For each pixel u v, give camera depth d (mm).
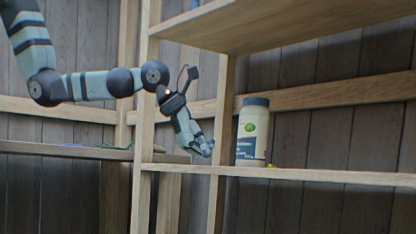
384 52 1126
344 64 1218
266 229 1465
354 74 1195
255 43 1328
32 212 2021
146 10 1321
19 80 1909
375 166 1152
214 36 1285
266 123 1242
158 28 1271
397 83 1065
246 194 1536
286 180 1392
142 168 1359
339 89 1193
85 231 2172
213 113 1614
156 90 991
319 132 1289
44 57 1096
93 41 2057
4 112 1895
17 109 1888
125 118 2133
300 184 1348
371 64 1155
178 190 1701
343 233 1233
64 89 1066
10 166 1940
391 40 1111
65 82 1058
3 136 1907
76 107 2023
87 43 2044
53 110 1970
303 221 1342
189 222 1804
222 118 1512
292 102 1322
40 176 2027
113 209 2116
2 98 1850
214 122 1665
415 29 1068
